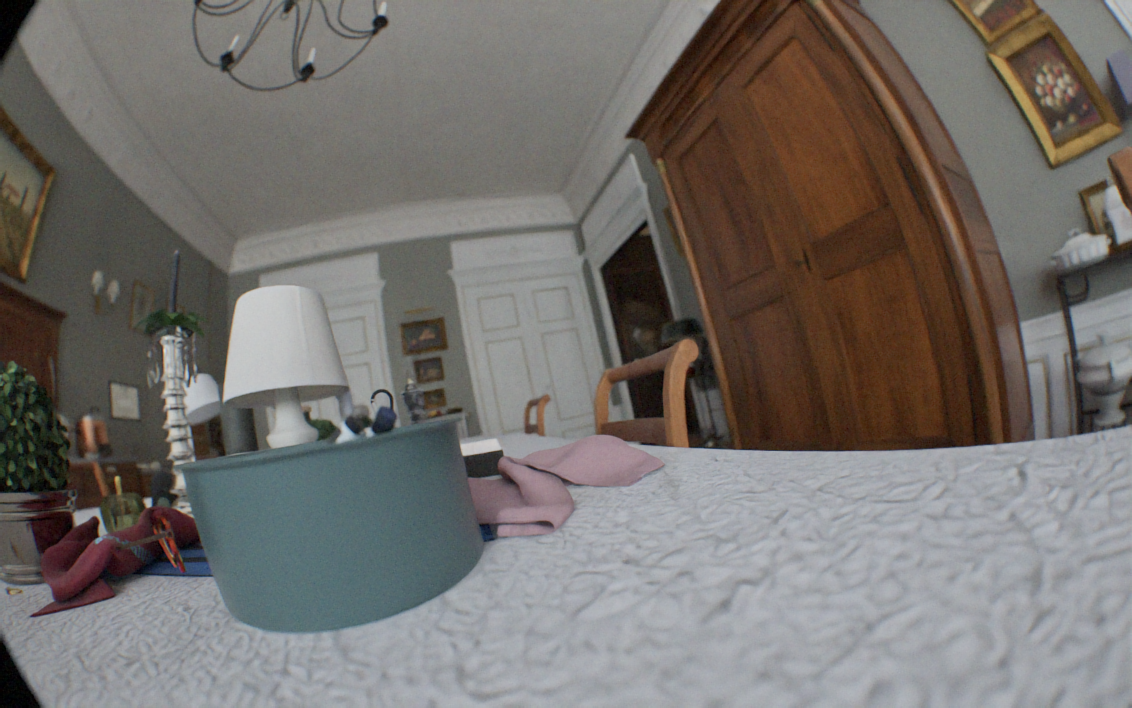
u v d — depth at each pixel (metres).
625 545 0.215
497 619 0.150
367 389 4.393
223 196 2.995
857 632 0.081
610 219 4.448
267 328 0.468
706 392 3.430
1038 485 0.088
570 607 0.153
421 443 0.202
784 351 1.830
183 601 0.134
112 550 0.120
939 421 1.076
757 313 1.966
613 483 0.374
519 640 0.130
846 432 1.495
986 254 0.977
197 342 3.081
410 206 4.697
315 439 0.542
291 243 4.249
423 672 0.108
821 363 1.592
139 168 1.754
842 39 1.033
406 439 0.193
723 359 2.280
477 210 5.111
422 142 3.580
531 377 5.059
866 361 1.377
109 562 0.119
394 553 0.168
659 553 0.192
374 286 4.560
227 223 3.450
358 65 2.318
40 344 0.757
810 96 1.312
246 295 0.476
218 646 0.098
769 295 1.848
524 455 0.820
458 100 3.138
